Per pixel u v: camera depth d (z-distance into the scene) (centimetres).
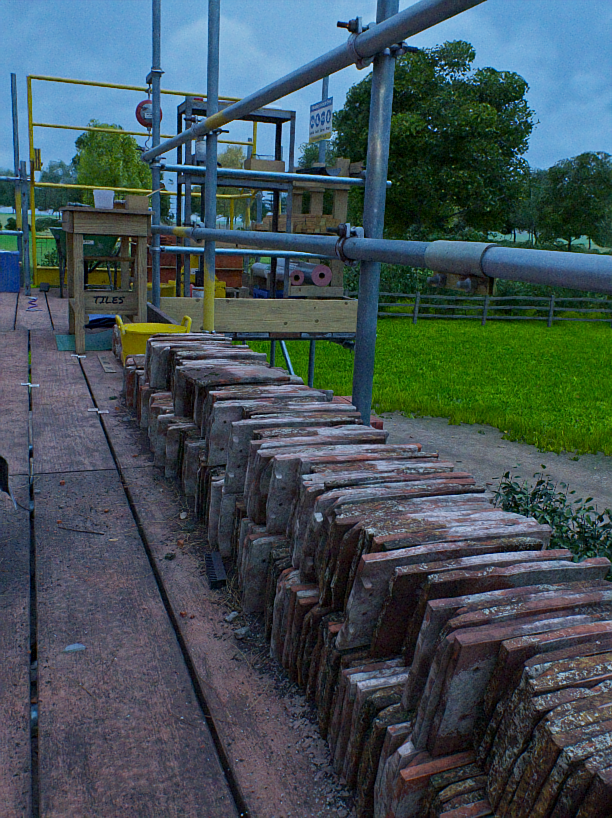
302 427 150.1
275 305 509.7
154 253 470.2
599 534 425.3
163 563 155.5
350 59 166.6
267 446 137.0
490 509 109.7
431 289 2892.2
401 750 80.5
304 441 140.1
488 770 76.2
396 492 112.6
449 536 98.7
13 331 458.3
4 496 188.4
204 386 182.8
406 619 94.3
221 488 160.1
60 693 111.4
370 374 180.0
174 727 105.1
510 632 75.1
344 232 170.8
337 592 106.2
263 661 121.9
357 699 91.8
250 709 109.8
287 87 205.2
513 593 83.6
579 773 57.6
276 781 95.8
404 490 113.3
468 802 73.2
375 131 167.3
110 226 382.7
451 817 71.0
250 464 139.4
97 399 295.5
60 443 235.1
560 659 71.6
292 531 124.8
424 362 1932.8
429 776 77.4
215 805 91.3
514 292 2925.5
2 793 91.7
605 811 57.4
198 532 171.8
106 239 664.5
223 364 215.1
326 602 108.8
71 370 349.8
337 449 132.7
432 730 78.7
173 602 139.7
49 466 212.8
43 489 194.6
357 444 140.8
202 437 194.1
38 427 251.9
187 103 465.4
